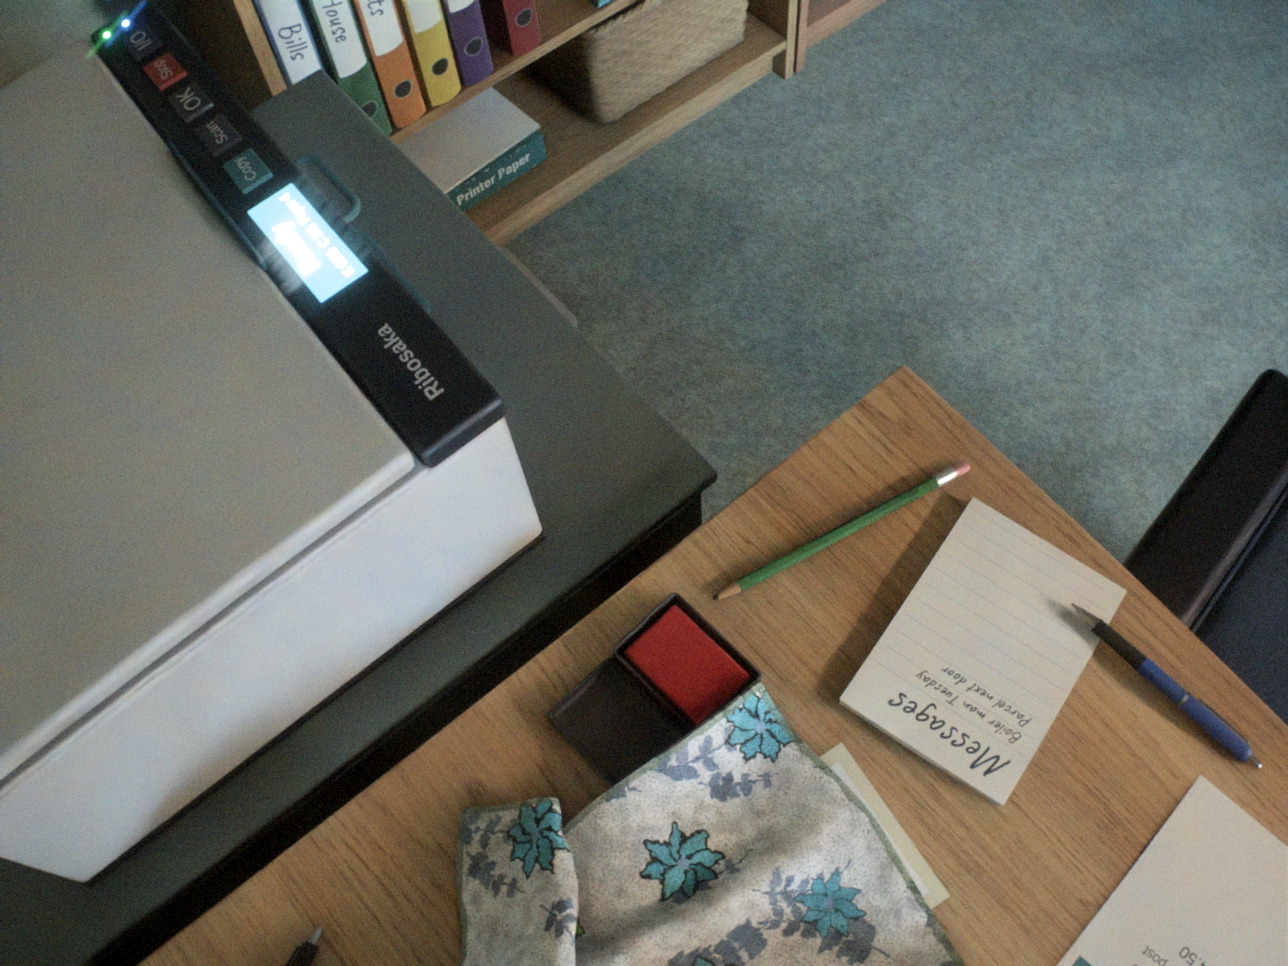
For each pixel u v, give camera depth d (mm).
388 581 609
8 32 1201
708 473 725
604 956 534
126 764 551
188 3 1258
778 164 1745
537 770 614
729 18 1671
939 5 1903
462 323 784
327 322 584
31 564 523
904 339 1594
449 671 672
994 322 1602
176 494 538
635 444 737
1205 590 709
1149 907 565
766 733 613
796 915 569
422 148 1597
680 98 1697
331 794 668
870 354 1584
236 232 604
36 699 492
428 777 614
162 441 551
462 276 802
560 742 621
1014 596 641
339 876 590
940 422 702
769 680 633
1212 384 1545
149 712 534
